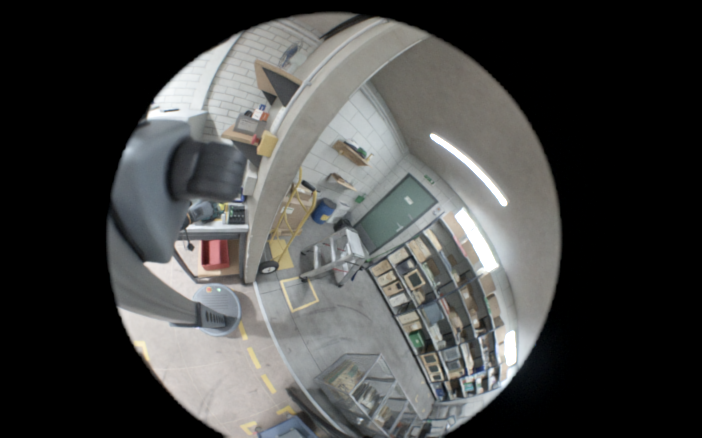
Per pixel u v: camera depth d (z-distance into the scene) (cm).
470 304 118.2
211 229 42.7
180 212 10.9
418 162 201.2
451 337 140.4
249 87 42.3
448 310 138.3
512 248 54.9
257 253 72.3
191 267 70.0
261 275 120.6
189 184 8.5
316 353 97.2
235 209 55.0
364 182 248.6
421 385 105.3
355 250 128.4
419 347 171.0
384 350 141.3
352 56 9.5
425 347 163.7
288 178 41.2
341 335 128.2
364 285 217.5
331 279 180.8
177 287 50.3
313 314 128.7
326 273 182.5
